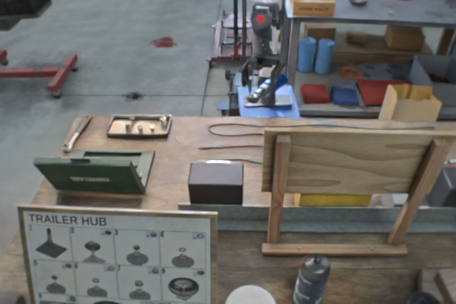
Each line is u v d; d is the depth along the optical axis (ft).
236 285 3.247
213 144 4.564
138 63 11.516
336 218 3.663
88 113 9.739
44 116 9.700
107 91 10.452
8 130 9.318
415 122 4.809
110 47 12.340
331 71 10.013
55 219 2.743
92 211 2.718
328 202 3.531
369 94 9.035
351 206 3.557
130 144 4.592
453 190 3.353
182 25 13.393
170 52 11.963
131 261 2.776
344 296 3.143
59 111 9.839
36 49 12.469
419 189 2.928
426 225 3.627
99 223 2.731
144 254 2.759
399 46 10.411
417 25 7.232
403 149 2.757
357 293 3.158
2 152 8.718
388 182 3.002
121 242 2.750
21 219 2.761
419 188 2.921
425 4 7.701
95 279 2.821
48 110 9.887
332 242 3.540
